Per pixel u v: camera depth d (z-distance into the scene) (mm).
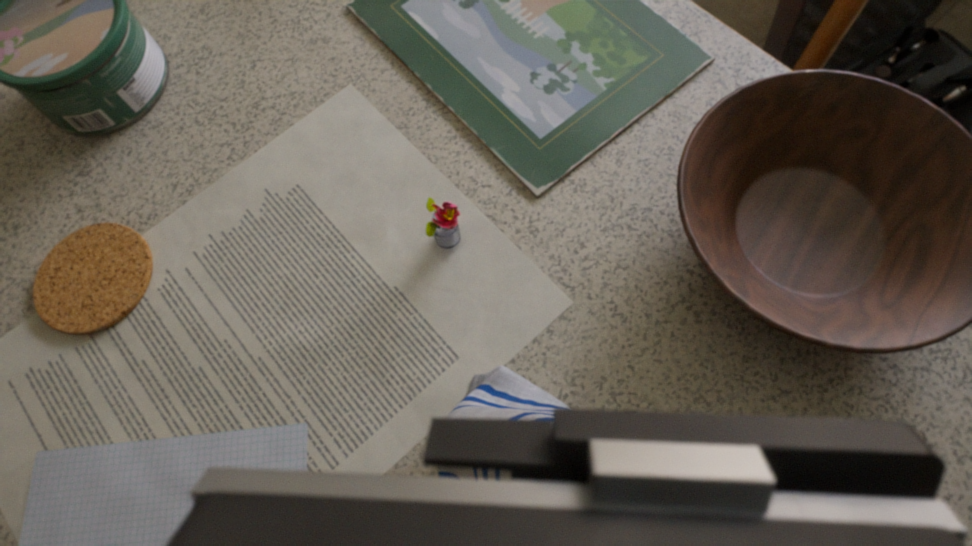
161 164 549
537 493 81
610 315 465
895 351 377
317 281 493
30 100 526
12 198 547
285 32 598
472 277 485
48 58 504
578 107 534
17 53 509
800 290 449
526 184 509
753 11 1496
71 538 431
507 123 533
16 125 578
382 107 555
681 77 538
